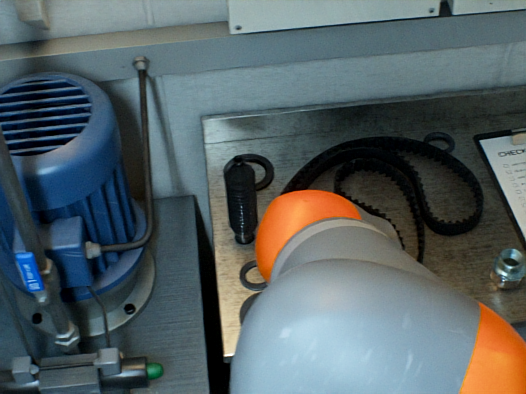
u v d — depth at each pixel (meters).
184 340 1.543
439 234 1.509
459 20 1.469
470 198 1.558
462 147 1.638
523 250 1.480
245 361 0.653
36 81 1.419
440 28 1.478
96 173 1.313
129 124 1.630
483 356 0.634
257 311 0.660
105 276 1.471
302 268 0.671
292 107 1.635
